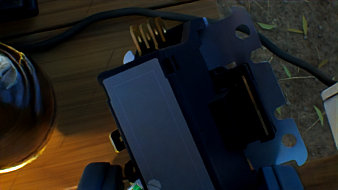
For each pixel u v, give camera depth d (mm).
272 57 1370
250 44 193
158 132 138
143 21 408
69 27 405
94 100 392
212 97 164
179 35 179
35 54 398
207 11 413
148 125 139
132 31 159
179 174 138
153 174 140
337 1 1415
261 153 197
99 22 406
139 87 138
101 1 410
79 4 409
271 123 167
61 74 396
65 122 388
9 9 376
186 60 153
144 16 409
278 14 1399
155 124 138
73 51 400
